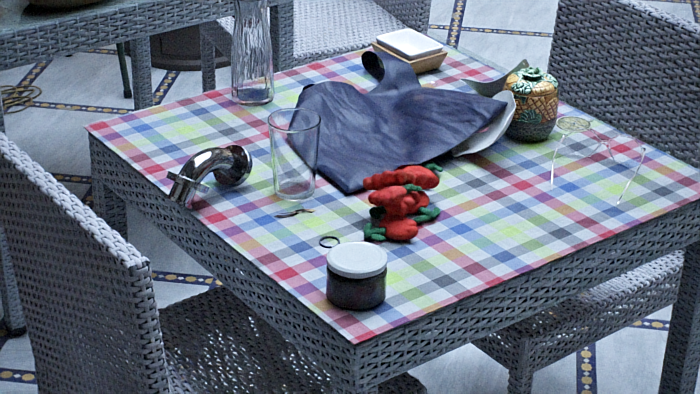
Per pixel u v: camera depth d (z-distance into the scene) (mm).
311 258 1929
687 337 2298
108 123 2309
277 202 2074
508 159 2220
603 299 2408
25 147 3863
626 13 2551
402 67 2462
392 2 3697
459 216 2047
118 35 2855
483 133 2229
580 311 2370
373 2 3722
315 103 2299
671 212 2092
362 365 1781
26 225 2072
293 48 3173
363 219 2032
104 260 1733
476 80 2505
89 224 1763
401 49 2502
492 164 2203
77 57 4455
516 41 4661
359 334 1762
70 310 1940
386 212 2053
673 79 2492
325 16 3623
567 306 2381
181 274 3276
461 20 4829
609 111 2638
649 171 2192
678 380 2350
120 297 1736
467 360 2983
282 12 3105
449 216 2046
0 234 2882
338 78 2500
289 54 3171
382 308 1818
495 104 2215
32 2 2779
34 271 2023
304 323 1846
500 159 2219
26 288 2092
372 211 2019
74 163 3781
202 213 2038
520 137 2268
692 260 2241
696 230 2155
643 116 2568
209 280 3254
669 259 2534
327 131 2262
